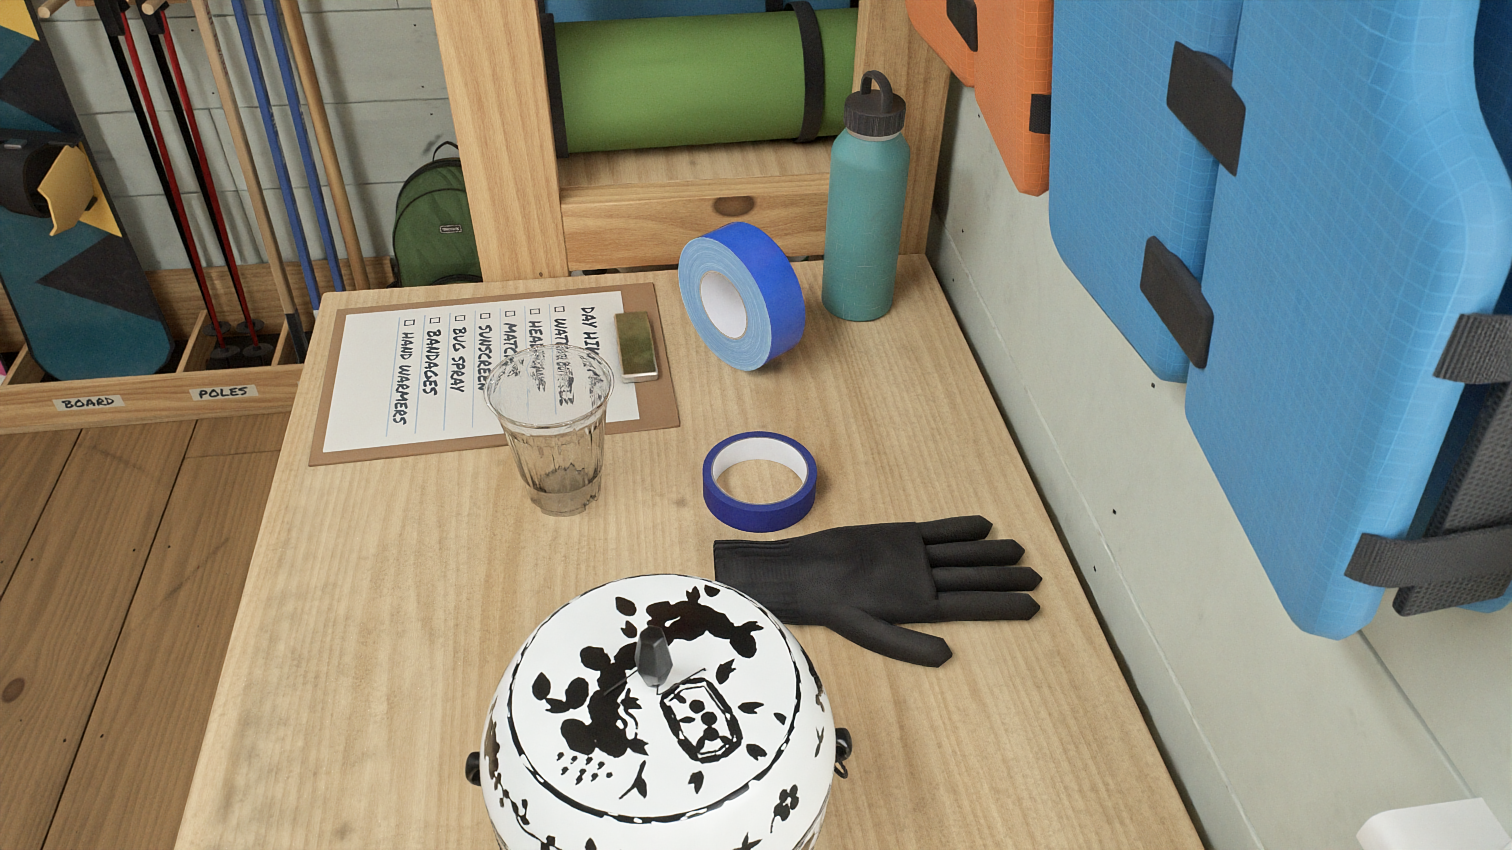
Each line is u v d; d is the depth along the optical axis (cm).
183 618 188.7
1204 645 69.6
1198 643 70.4
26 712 174.1
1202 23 43.1
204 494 211.0
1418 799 51.1
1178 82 45.5
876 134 94.1
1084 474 86.0
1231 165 42.5
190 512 207.4
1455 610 47.7
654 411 96.0
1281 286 40.1
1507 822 45.8
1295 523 42.3
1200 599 69.6
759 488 89.6
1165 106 47.5
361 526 85.4
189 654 183.1
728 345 100.0
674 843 49.1
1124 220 54.7
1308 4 34.7
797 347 104.0
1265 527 45.4
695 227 111.2
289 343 234.8
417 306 106.9
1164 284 50.9
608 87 105.9
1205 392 50.0
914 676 76.1
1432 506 43.8
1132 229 54.1
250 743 70.9
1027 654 77.7
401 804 68.0
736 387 99.3
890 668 76.5
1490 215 29.7
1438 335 32.0
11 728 171.8
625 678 53.9
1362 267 34.0
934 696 74.9
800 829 52.9
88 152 204.6
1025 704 74.5
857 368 101.8
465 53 95.6
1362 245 33.8
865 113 93.3
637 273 112.7
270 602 79.6
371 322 104.7
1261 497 45.3
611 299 108.5
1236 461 47.5
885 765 70.8
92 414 222.2
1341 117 33.8
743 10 120.2
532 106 99.8
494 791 52.8
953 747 71.9
